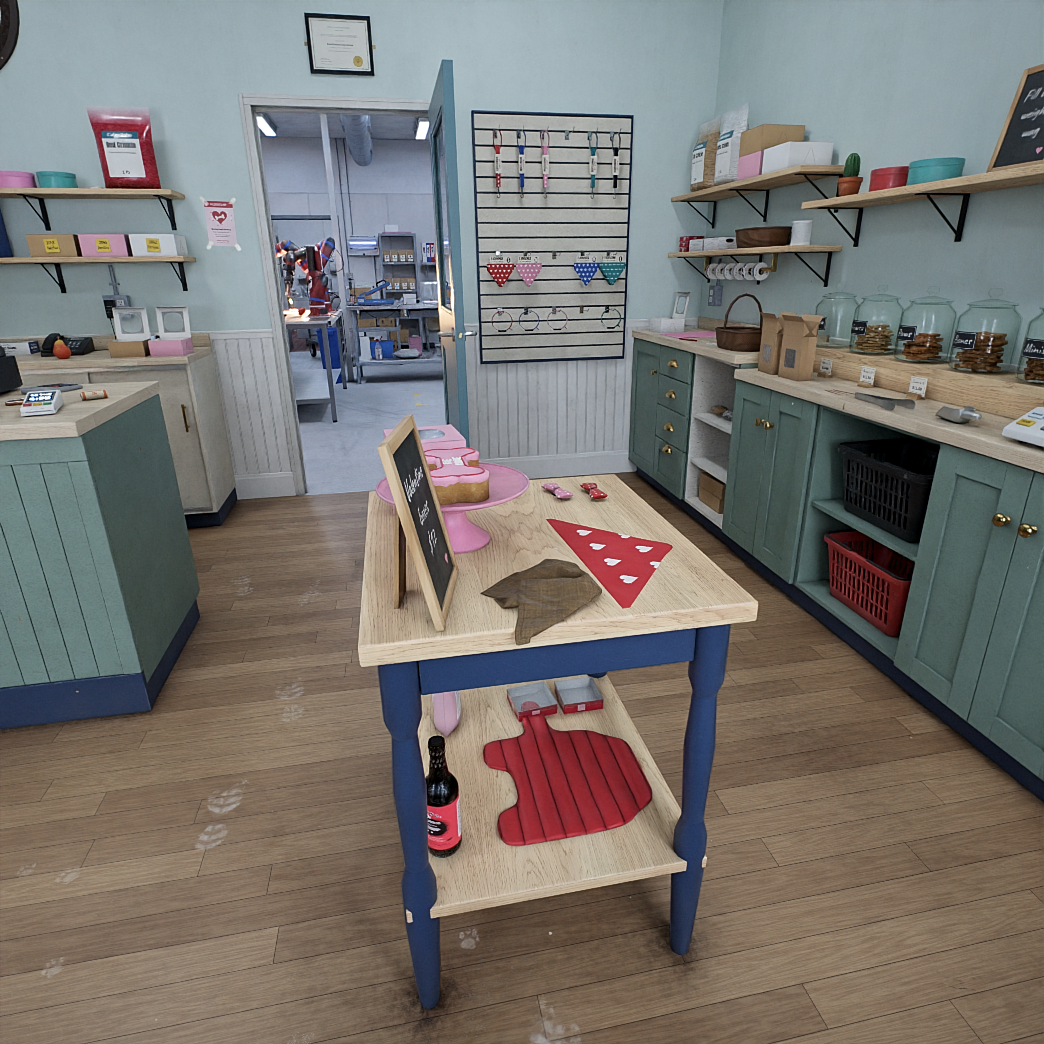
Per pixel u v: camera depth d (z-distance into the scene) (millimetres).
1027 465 1582
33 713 2002
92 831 1630
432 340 11556
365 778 1789
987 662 1753
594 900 1436
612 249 3908
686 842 1205
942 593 1893
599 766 1445
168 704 2107
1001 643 1706
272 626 2563
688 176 3877
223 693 2159
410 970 1297
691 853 1209
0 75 3111
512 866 1212
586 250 3882
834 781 1759
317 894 1458
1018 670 1673
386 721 996
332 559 3152
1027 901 1422
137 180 3203
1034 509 1587
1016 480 1627
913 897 1434
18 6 3040
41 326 3495
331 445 5217
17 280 3404
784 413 2591
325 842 1590
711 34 3643
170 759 1868
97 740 1948
